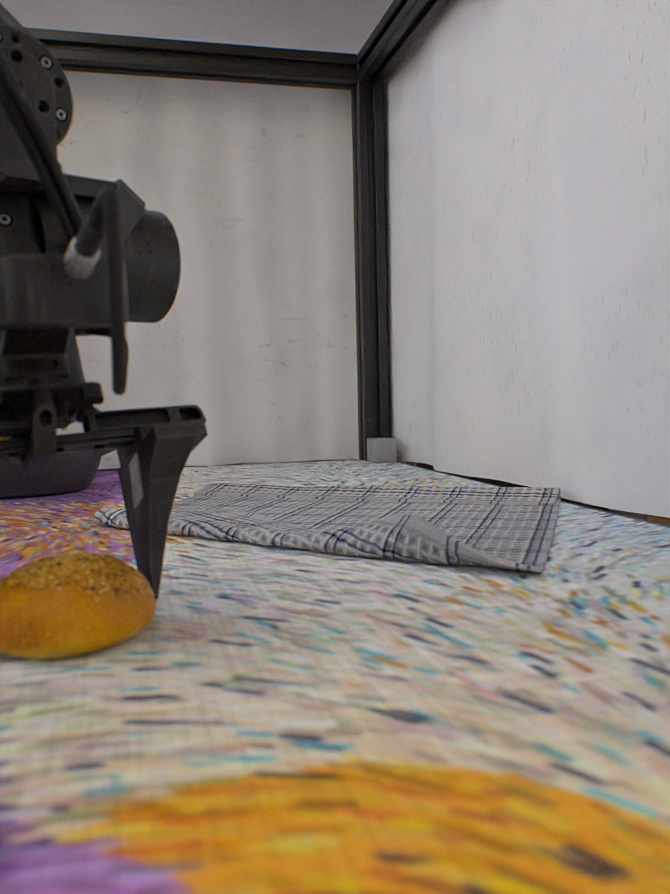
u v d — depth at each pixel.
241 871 0.186
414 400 1.239
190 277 1.251
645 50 0.666
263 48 1.205
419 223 1.190
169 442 0.393
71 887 0.182
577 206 0.761
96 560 0.366
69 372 0.381
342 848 0.195
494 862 0.188
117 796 0.223
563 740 0.252
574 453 0.781
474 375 1.005
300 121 1.282
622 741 0.250
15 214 0.397
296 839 0.199
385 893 0.177
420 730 0.262
